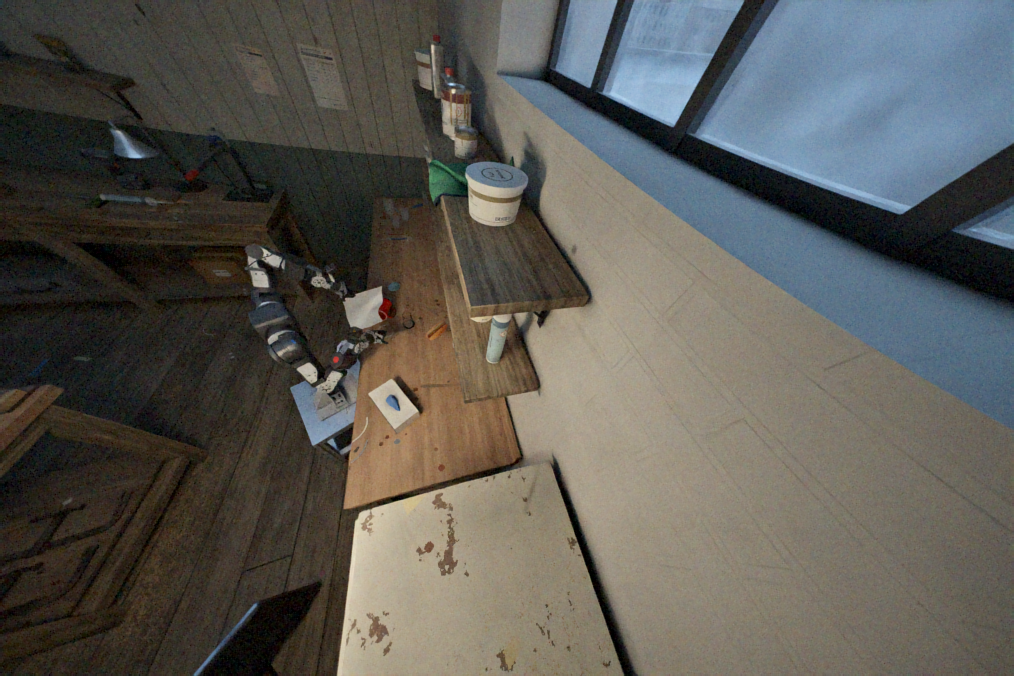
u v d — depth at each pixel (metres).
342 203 2.586
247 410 1.979
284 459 1.805
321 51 1.874
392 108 2.152
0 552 1.363
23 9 1.649
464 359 0.814
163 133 2.029
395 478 1.050
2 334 2.174
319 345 2.398
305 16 1.767
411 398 1.268
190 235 1.999
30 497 1.477
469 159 0.878
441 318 1.627
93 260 2.053
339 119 2.136
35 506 1.458
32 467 1.695
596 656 0.523
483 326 0.913
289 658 1.324
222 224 1.946
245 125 2.062
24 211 1.758
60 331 2.229
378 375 1.326
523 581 0.570
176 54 1.794
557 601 0.559
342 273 3.050
